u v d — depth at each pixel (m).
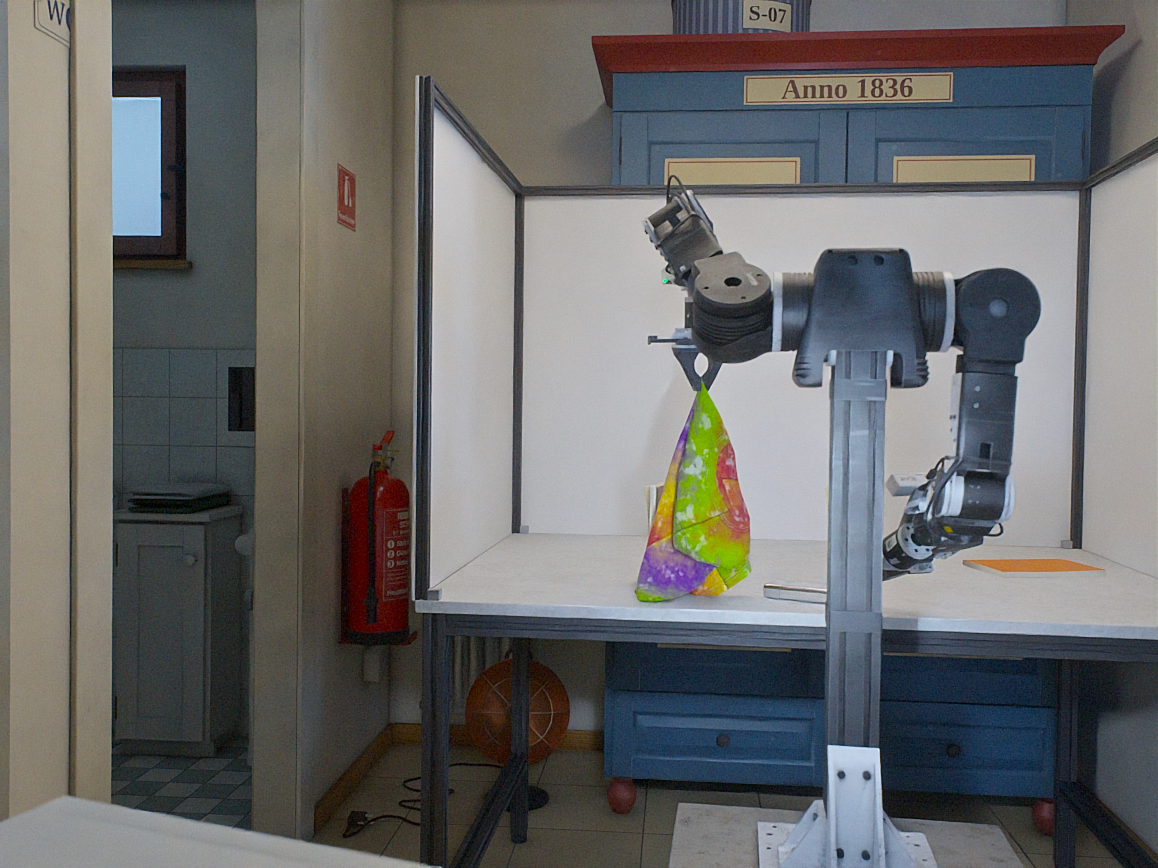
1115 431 2.221
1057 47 2.539
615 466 2.533
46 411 1.476
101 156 1.584
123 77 3.348
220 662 3.147
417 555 1.689
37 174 1.449
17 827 0.729
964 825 1.486
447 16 3.196
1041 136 2.553
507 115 3.188
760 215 2.481
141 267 3.266
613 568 2.034
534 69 3.177
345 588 2.797
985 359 1.239
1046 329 2.419
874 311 1.243
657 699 2.666
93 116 1.562
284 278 2.439
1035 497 2.431
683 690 2.659
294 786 2.467
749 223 2.485
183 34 3.266
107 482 1.612
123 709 3.084
